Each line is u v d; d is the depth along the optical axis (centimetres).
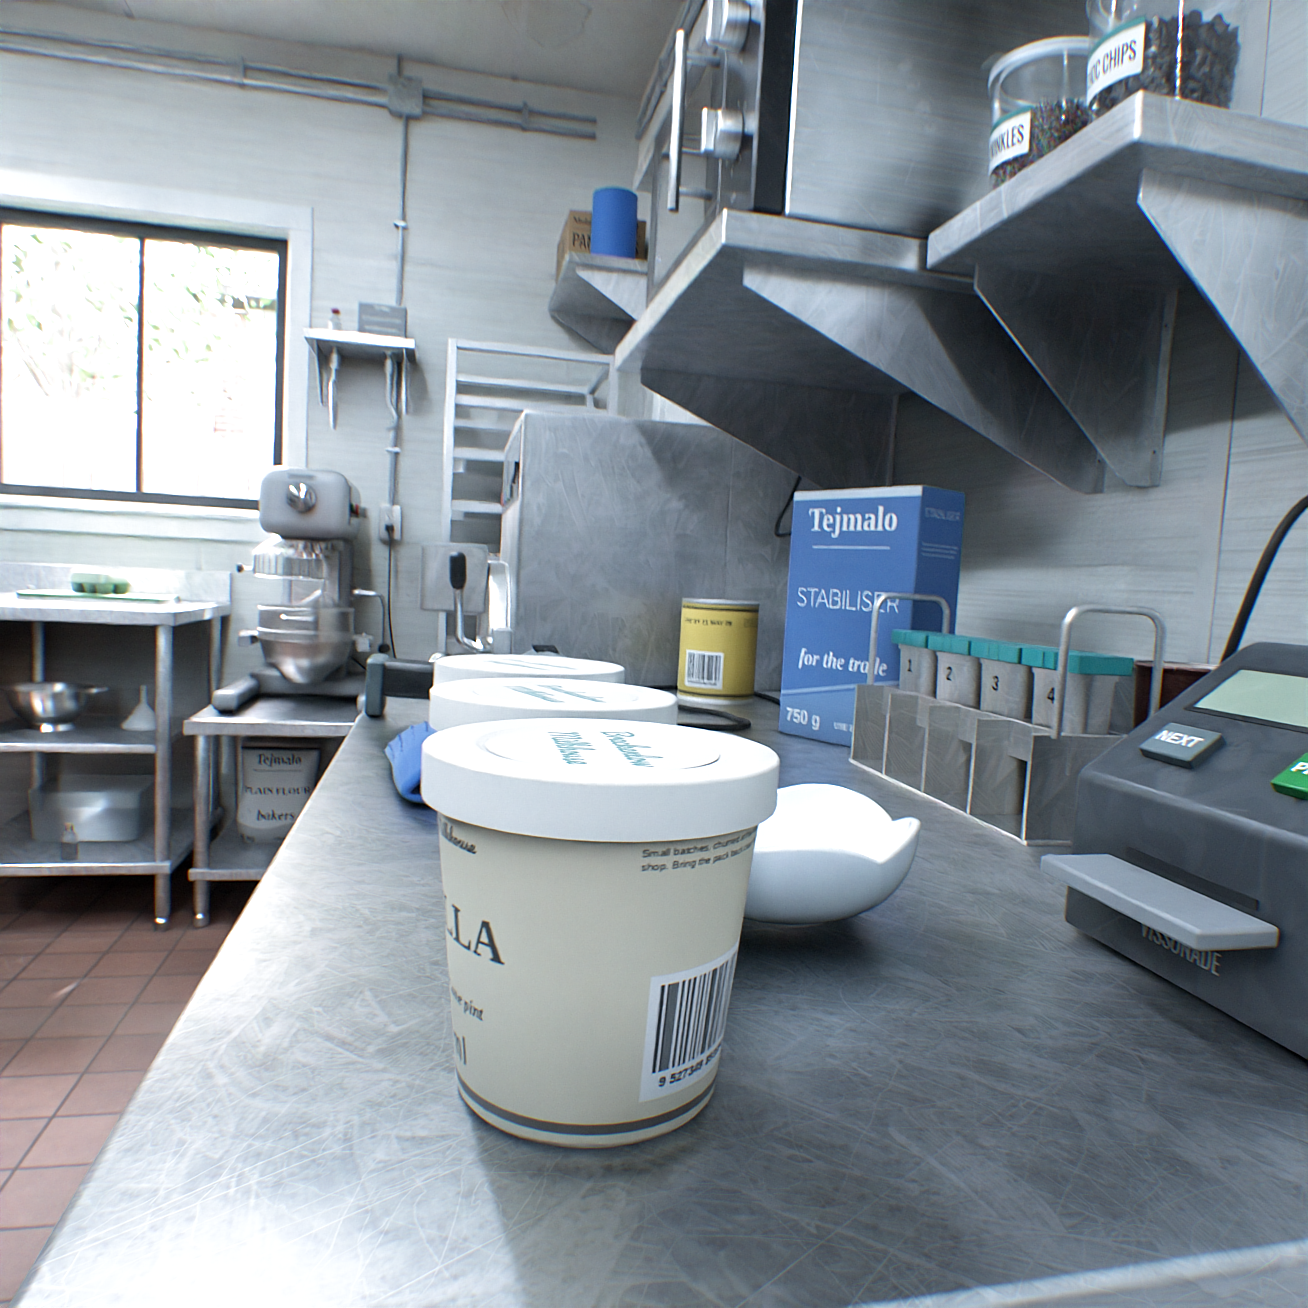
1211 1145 26.8
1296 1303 22.6
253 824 291.2
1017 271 79.3
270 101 307.3
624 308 284.6
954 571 89.8
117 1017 213.4
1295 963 32.1
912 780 76.4
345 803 59.9
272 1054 28.9
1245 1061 32.0
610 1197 23.2
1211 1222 23.4
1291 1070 31.5
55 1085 184.5
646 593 137.3
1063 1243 22.4
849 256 80.3
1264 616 72.1
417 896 43.7
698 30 255.4
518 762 24.6
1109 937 41.2
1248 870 34.1
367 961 36.2
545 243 332.0
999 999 36.0
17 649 306.6
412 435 328.3
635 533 136.0
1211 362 77.9
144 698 287.7
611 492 134.6
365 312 305.6
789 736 97.4
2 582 301.8
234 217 306.8
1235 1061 32.0
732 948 26.8
